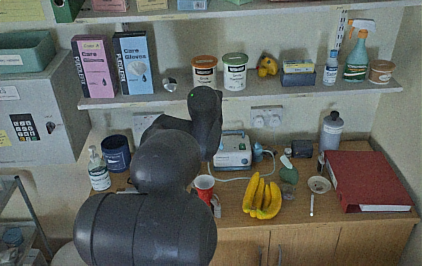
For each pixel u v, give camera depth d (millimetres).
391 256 1443
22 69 1227
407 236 1377
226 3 1189
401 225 1340
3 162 1383
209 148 855
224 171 1543
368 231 1353
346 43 1438
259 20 1372
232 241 1356
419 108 1305
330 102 1590
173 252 475
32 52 1196
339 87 1316
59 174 1762
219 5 1174
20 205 1869
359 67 1303
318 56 1464
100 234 491
